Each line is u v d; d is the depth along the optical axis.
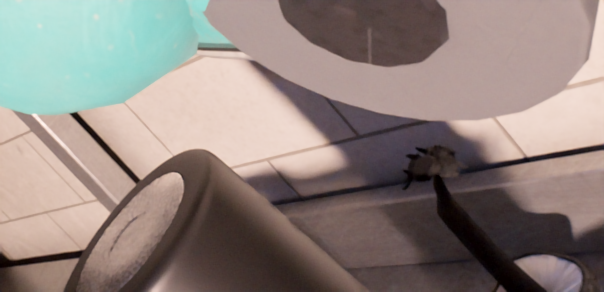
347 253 0.624
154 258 0.220
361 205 0.578
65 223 0.948
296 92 0.572
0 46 0.051
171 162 0.264
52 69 0.051
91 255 0.262
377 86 0.051
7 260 1.146
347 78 0.052
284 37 0.051
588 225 0.469
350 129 0.565
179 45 0.055
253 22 0.051
